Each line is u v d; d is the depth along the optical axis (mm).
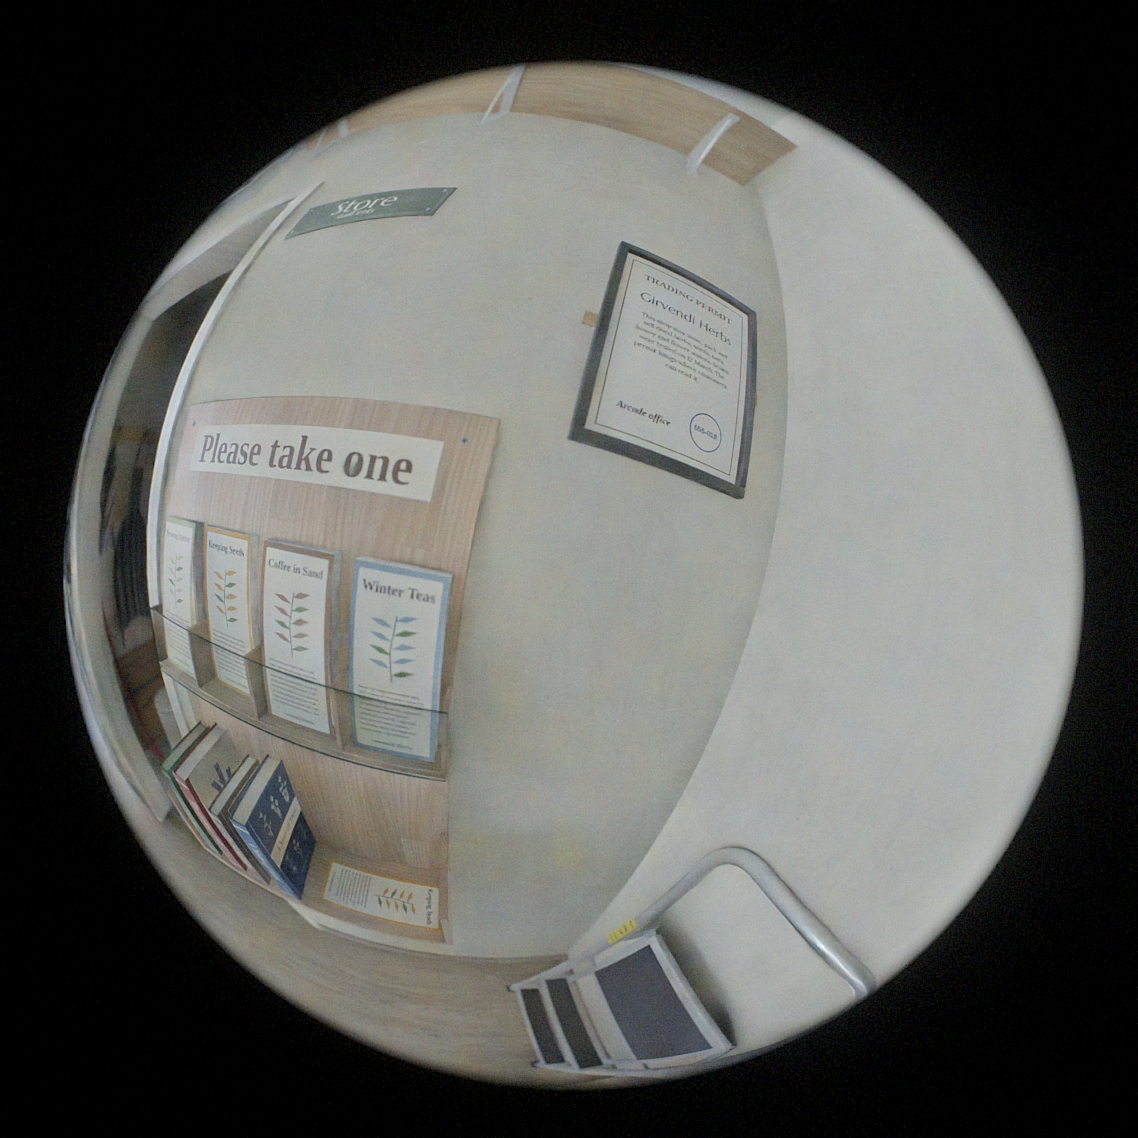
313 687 252
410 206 185
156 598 169
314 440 238
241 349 174
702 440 349
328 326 218
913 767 138
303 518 250
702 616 401
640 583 369
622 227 272
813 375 327
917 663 175
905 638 195
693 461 351
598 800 420
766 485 395
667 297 304
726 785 384
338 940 325
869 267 149
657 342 313
